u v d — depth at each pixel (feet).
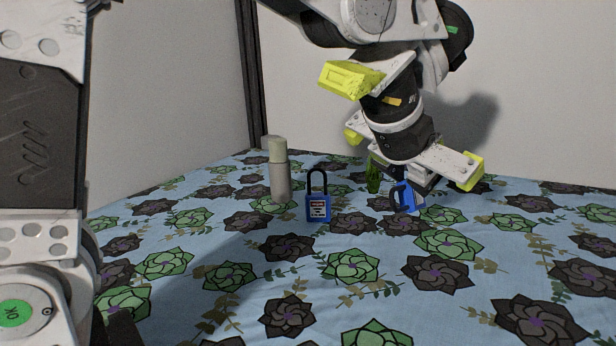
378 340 1.043
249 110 3.042
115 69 2.019
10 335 0.622
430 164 1.124
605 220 1.656
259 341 1.060
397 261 1.420
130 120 2.145
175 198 2.145
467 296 1.206
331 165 2.612
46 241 0.616
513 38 1.997
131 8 2.049
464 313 1.131
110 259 1.527
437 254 1.454
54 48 0.566
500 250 1.460
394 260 1.427
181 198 2.141
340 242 1.577
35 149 0.584
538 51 1.956
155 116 2.293
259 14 2.820
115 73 2.023
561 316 1.098
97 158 2.004
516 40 1.992
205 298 1.257
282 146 1.899
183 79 2.443
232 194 2.165
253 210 1.934
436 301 1.189
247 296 1.257
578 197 1.906
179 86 2.423
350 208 1.904
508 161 2.224
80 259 0.685
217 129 2.799
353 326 1.100
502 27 2.007
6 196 0.583
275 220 1.809
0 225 0.576
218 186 2.305
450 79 2.242
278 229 1.717
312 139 2.955
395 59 0.909
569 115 1.979
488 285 1.255
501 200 1.914
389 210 1.860
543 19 1.898
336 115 2.760
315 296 1.241
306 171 2.510
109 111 2.025
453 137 2.352
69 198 0.629
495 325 1.077
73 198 0.632
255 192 2.179
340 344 1.035
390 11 0.801
